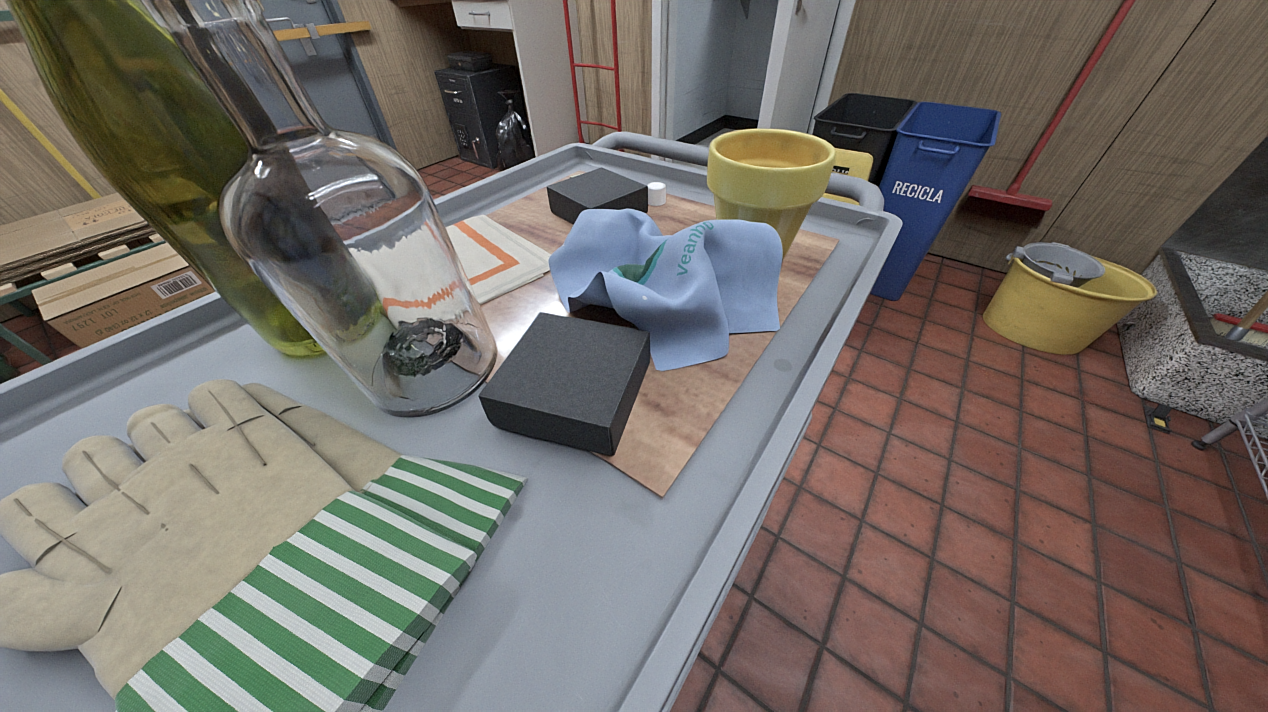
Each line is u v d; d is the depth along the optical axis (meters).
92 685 0.166
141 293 1.245
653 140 0.570
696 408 0.261
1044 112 1.437
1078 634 0.833
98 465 0.217
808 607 0.883
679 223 0.445
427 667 0.169
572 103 2.466
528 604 0.186
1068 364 1.384
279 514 0.193
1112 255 1.545
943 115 1.554
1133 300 1.216
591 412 0.221
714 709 0.765
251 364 0.304
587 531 0.209
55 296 1.192
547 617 0.182
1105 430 1.189
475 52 2.581
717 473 0.231
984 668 0.798
